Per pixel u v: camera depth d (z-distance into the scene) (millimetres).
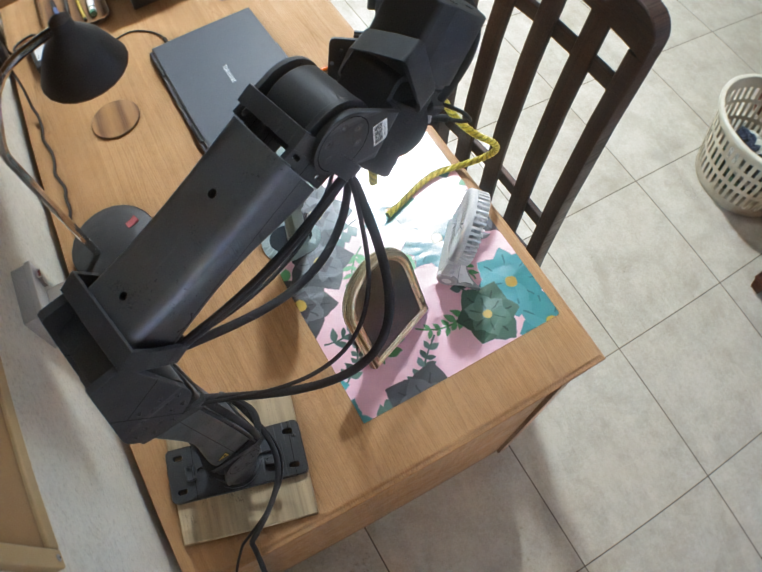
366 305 458
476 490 1512
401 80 403
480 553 1444
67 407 716
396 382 864
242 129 375
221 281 401
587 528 1463
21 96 1125
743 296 1737
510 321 902
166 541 825
